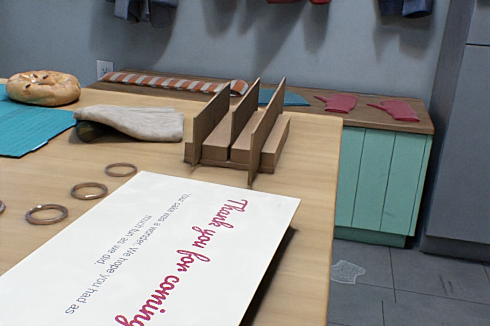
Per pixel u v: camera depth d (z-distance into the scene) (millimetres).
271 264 399
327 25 2137
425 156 1844
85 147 594
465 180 1810
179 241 375
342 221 1976
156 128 639
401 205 1916
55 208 458
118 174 526
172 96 1967
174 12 2227
